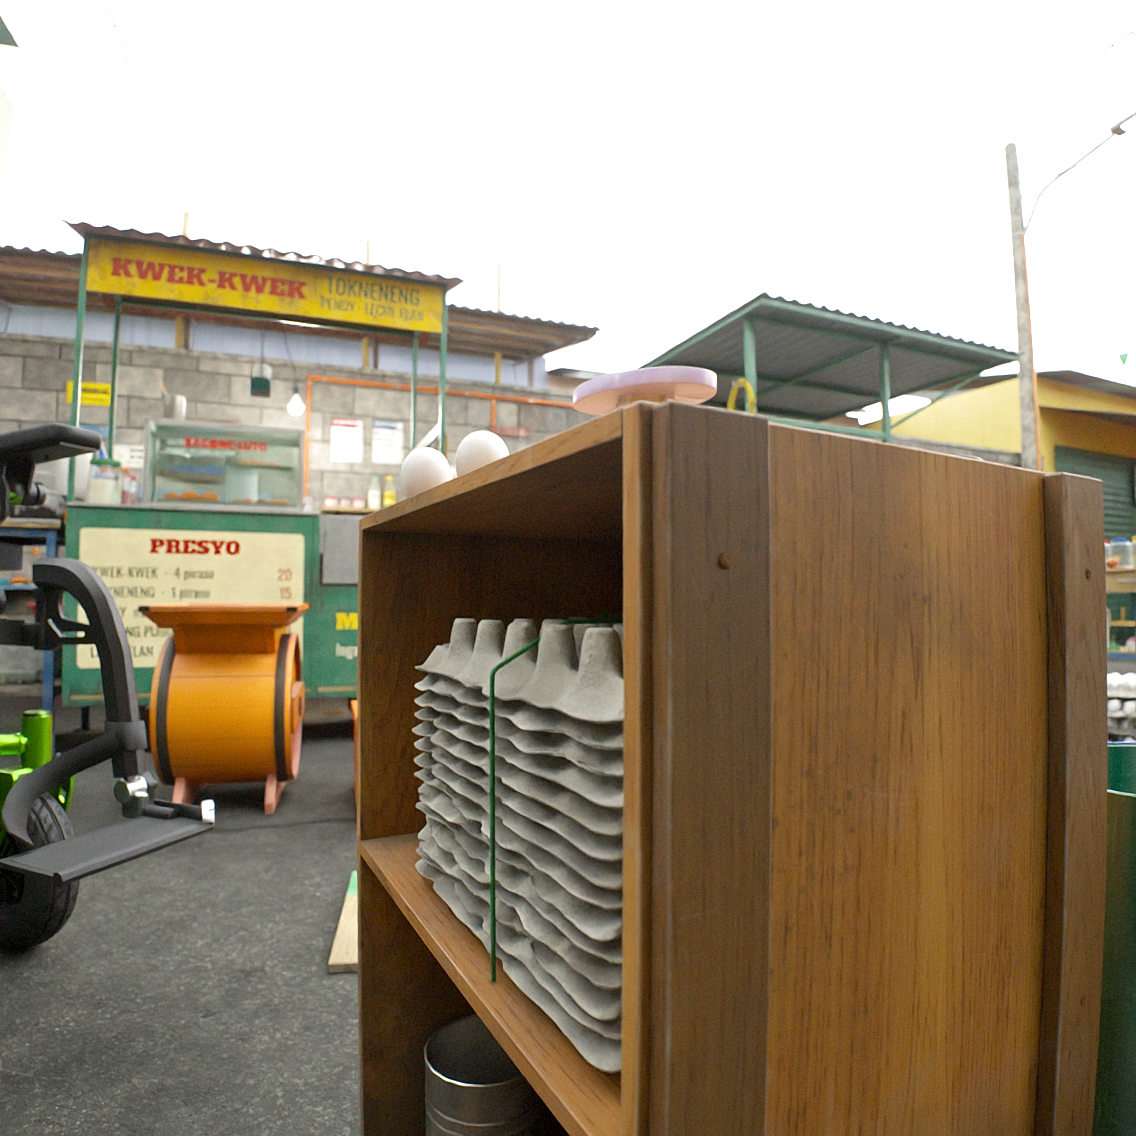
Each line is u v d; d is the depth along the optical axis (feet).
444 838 1.661
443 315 9.266
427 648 2.244
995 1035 1.191
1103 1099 1.439
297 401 13.391
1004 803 1.212
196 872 4.471
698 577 0.849
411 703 2.213
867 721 1.043
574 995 1.069
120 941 3.502
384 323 8.975
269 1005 2.990
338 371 15.890
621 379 1.338
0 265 11.574
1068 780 1.251
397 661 2.197
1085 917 1.274
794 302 9.405
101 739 3.091
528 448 1.136
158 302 9.721
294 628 8.436
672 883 0.818
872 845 1.041
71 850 2.607
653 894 0.843
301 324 10.500
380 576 2.181
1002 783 1.210
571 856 1.117
